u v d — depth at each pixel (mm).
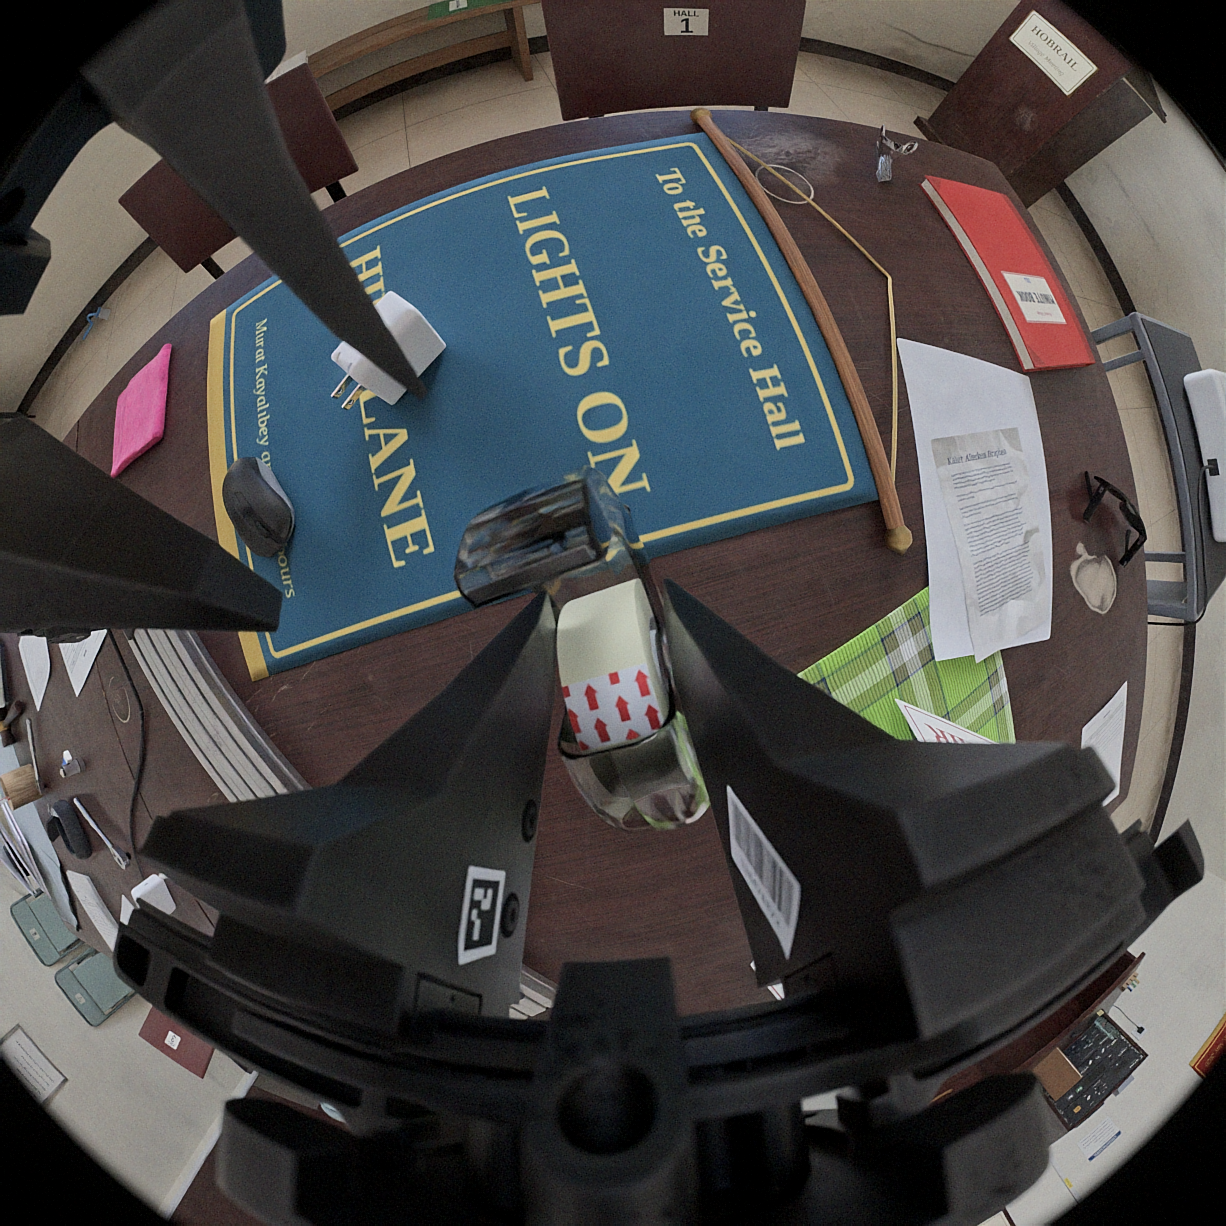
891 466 307
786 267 290
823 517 321
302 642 326
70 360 932
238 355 300
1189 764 1000
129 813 341
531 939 354
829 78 868
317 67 477
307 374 305
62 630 181
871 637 325
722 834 72
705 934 355
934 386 310
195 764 339
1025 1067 498
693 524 320
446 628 327
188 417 305
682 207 292
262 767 306
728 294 301
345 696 331
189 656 299
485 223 294
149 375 288
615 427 313
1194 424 252
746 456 315
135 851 352
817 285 285
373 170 933
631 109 402
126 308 932
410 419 311
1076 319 277
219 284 290
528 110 917
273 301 295
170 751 338
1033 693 338
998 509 319
